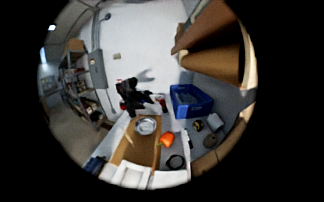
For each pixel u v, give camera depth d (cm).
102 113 136.4
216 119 20.3
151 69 78.5
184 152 16.1
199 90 49.7
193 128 28.2
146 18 61.3
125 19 65.9
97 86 93.6
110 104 110.4
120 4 58.0
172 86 72.0
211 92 36.3
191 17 21.2
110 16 66.4
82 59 104.3
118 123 40.2
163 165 12.2
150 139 27.6
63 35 63.8
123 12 62.6
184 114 36.9
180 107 35.4
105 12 65.5
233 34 7.5
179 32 43.7
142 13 59.7
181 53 52.3
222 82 25.0
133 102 23.3
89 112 88.0
